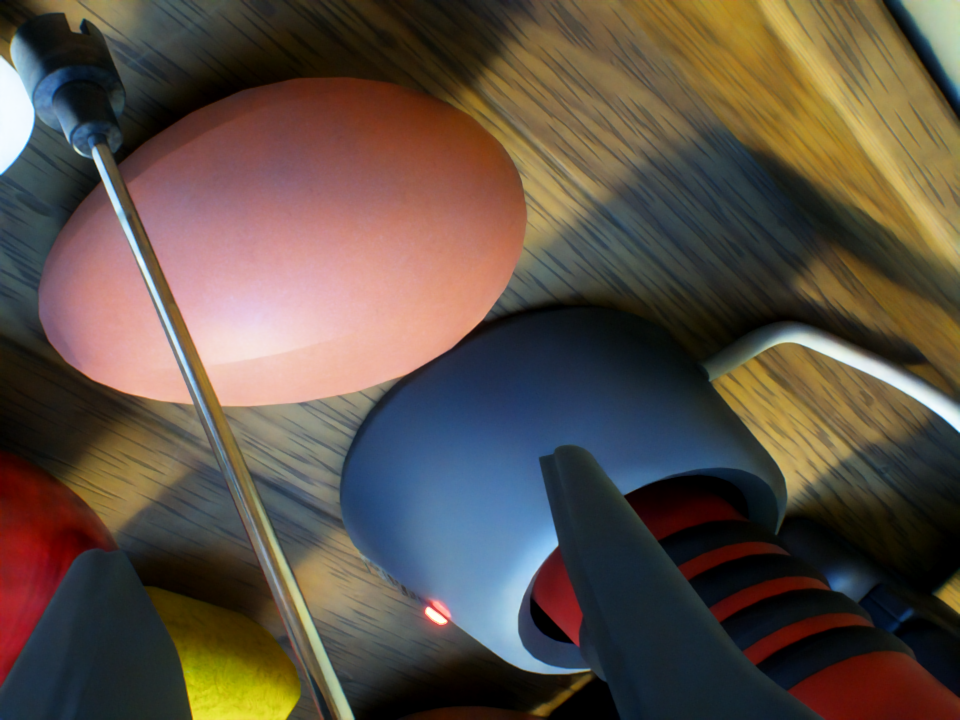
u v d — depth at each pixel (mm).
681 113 340
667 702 82
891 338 428
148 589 342
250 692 339
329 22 285
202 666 329
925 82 263
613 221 351
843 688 290
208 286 247
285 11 280
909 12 255
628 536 96
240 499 128
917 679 295
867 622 312
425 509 338
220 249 245
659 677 84
